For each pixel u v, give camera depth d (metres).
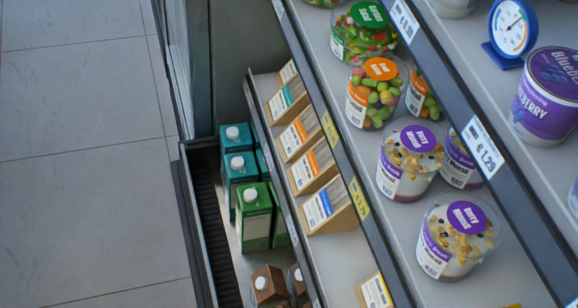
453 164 0.809
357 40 0.971
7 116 2.256
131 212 2.027
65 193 2.057
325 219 1.062
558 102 0.512
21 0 2.694
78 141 2.205
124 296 1.834
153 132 2.259
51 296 1.817
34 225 1.968
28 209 2.005
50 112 2.285
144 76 2.445
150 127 2.274
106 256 1.916
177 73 1.983
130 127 2.266
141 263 1.909
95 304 1.811
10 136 2.197
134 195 2.072
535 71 0.527
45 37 2.550
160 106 2.346
